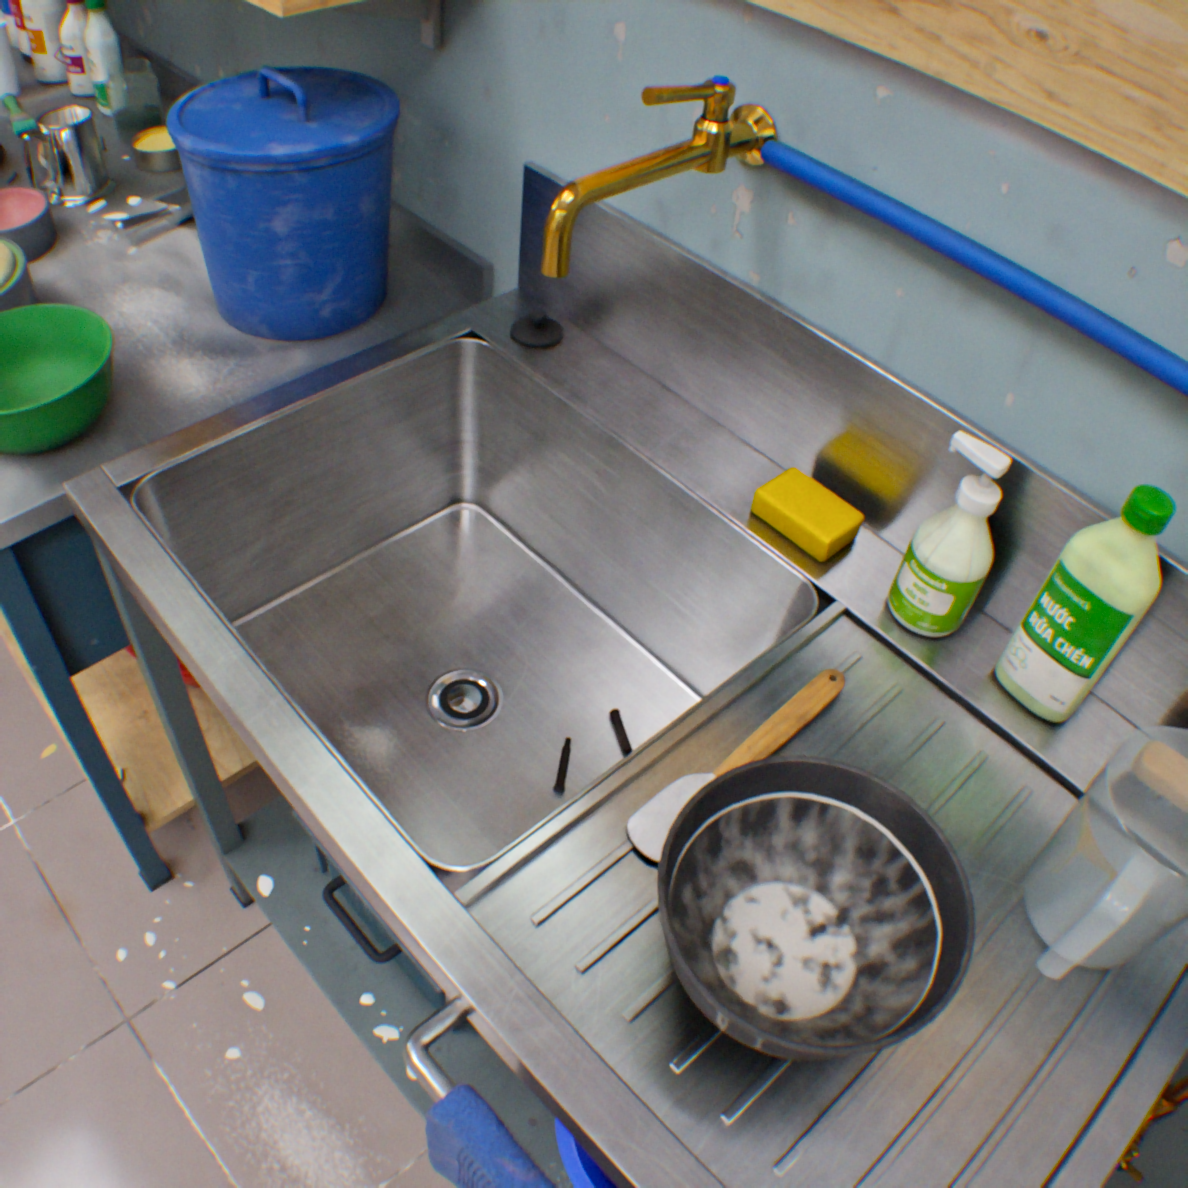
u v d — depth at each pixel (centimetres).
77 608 114.2
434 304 126.2
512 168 111.6
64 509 99.6
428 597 116.9
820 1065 61.7
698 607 103.8
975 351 79.1
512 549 123.2
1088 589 72.1
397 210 130.6
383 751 101.7
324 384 103.6
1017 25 62.0
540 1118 119.5
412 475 119.0
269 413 99.8
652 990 64.2
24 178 144.7
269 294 113.1
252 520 105.1
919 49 68.2
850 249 83.6
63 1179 121.1
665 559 104.4
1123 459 73.4
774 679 83.2
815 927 67.7
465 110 112.7
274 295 113.2
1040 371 75.5
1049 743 79.9
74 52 160.7
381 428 111.0
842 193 78.3
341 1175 126.8
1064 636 75.6
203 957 145.8
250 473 101.3
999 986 66.1
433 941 64.8
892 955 64.4
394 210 130.9
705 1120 58.9
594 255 106.4
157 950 145.6
